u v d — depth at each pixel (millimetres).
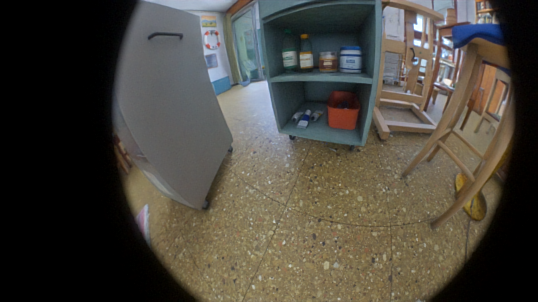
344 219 252
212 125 364
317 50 656
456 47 79
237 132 697
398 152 442
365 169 406
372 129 640
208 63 1918
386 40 564
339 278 103
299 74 409
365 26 344
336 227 234
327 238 207
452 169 221
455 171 202
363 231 206
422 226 136
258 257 142
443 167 261
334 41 597
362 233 201
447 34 315
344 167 433
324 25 442
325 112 669
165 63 108
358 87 598
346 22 384
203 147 284
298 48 642
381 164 409
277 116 496
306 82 786
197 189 194
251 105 1164
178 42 143
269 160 486
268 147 567
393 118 722
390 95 692
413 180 291
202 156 268
